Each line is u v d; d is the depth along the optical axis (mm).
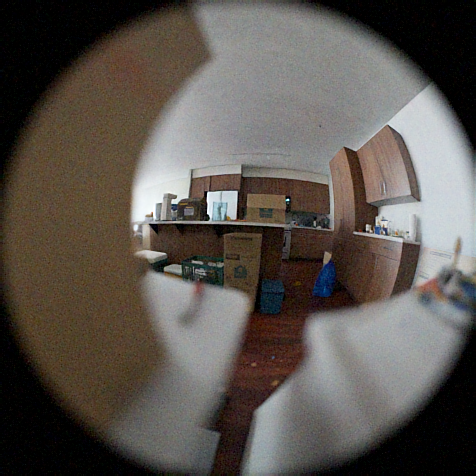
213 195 3528
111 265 53
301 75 353
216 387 67
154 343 77
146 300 84
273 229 1699
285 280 2196
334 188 1944
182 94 719
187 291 285
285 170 3489
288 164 3143
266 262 1759
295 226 3345
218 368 96
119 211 59
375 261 855
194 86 623
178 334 144
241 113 1323
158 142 1812
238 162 3352
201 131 1783
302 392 66
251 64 328
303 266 2985
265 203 1457
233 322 194
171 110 994
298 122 1333
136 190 71
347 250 1561
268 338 895
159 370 65
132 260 73
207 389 61
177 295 259
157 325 91
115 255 57
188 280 1418
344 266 1601
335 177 1820
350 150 1193
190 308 201
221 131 1849
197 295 251
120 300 55
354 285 1218
